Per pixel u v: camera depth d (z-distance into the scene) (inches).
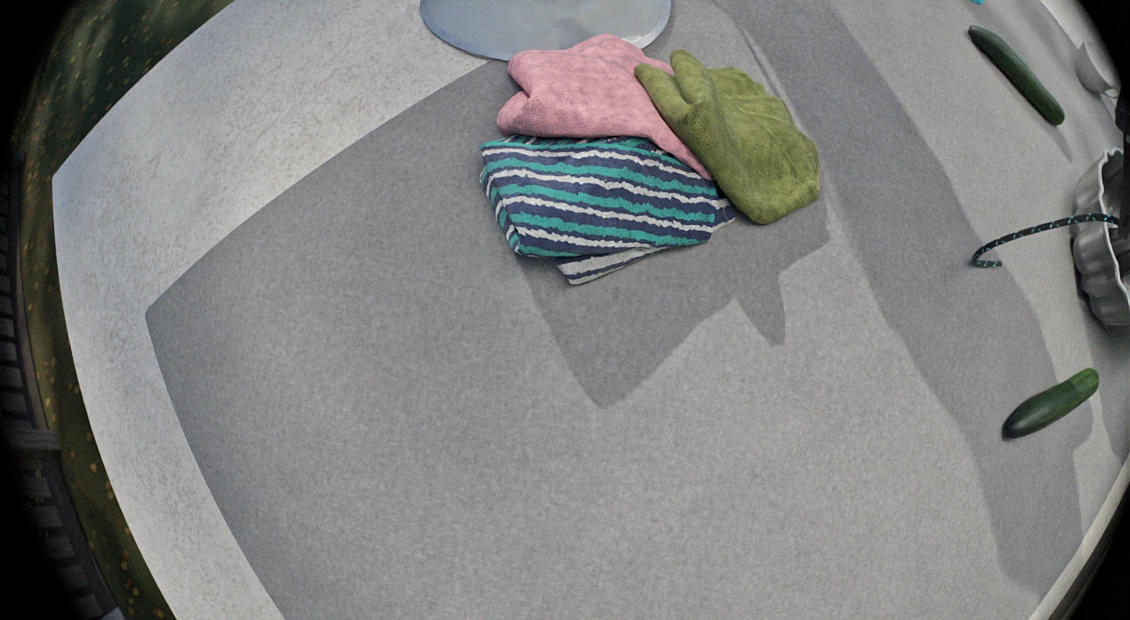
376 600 14.58
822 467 15.55
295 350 16.30
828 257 17.04
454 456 15.67
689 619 14.54
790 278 16.88
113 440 15.46
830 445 15.68
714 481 15.42
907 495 15.26
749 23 19.08
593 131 14.89
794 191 16.56
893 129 18.24
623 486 15.51
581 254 15.06
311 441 15.68
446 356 16.31
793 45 18.85
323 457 15.58
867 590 14.55
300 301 16.66
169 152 18.19
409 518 15.23
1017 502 14.94
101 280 16.93
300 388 16.04
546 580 14.80
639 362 16.30
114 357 16.21
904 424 15.80
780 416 15.87
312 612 14.36
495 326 16.52
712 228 16.27
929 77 18.98
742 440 15.74
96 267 17.06
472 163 17.68
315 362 16.23
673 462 15.65
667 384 16.16
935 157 18.04
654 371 16.24
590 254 15.66
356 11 19.49
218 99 18.69
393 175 17.60
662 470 15.60
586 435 15.84
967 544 14.71
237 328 16.44
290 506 15.18
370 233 17.15
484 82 18.39
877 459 15.57
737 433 15.80
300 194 17.49
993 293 16.78
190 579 14.41
